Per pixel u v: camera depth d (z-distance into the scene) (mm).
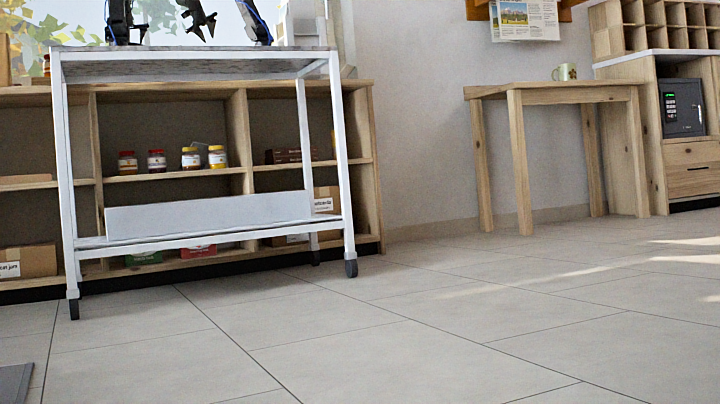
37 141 2674
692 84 3756
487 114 3622
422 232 3399
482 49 3632
